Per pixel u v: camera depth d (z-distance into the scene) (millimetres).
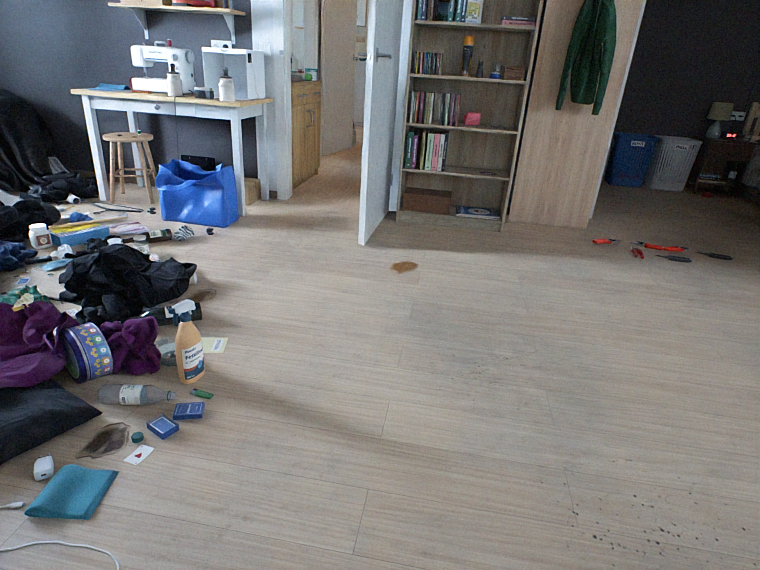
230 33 3426
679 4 4667
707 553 1170
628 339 2108
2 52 3768
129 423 1457
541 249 3117
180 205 3142
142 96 3112
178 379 1666
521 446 1467
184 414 1484
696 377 1867
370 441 1448
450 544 1151
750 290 2697
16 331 1793
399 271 2647
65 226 2745
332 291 2370
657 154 4941
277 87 3505
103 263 2015
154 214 3302
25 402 1406
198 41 3485
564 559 1133
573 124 3302
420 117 3168
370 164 2826
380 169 3147
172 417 1492
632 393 1748
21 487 1226
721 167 5118
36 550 1077
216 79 3380
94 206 3386
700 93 4929
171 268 2275
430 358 1878
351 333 2015
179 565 1065
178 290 2176
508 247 3115
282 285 2398
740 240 3560
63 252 2521
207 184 3070
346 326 2066
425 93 3224
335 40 5321
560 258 2985
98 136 3353
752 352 2069
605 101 3214
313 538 1144
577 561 1131
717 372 1909
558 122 3313
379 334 2021
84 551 1082
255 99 3315
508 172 3326
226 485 1270
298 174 4085
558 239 3327
